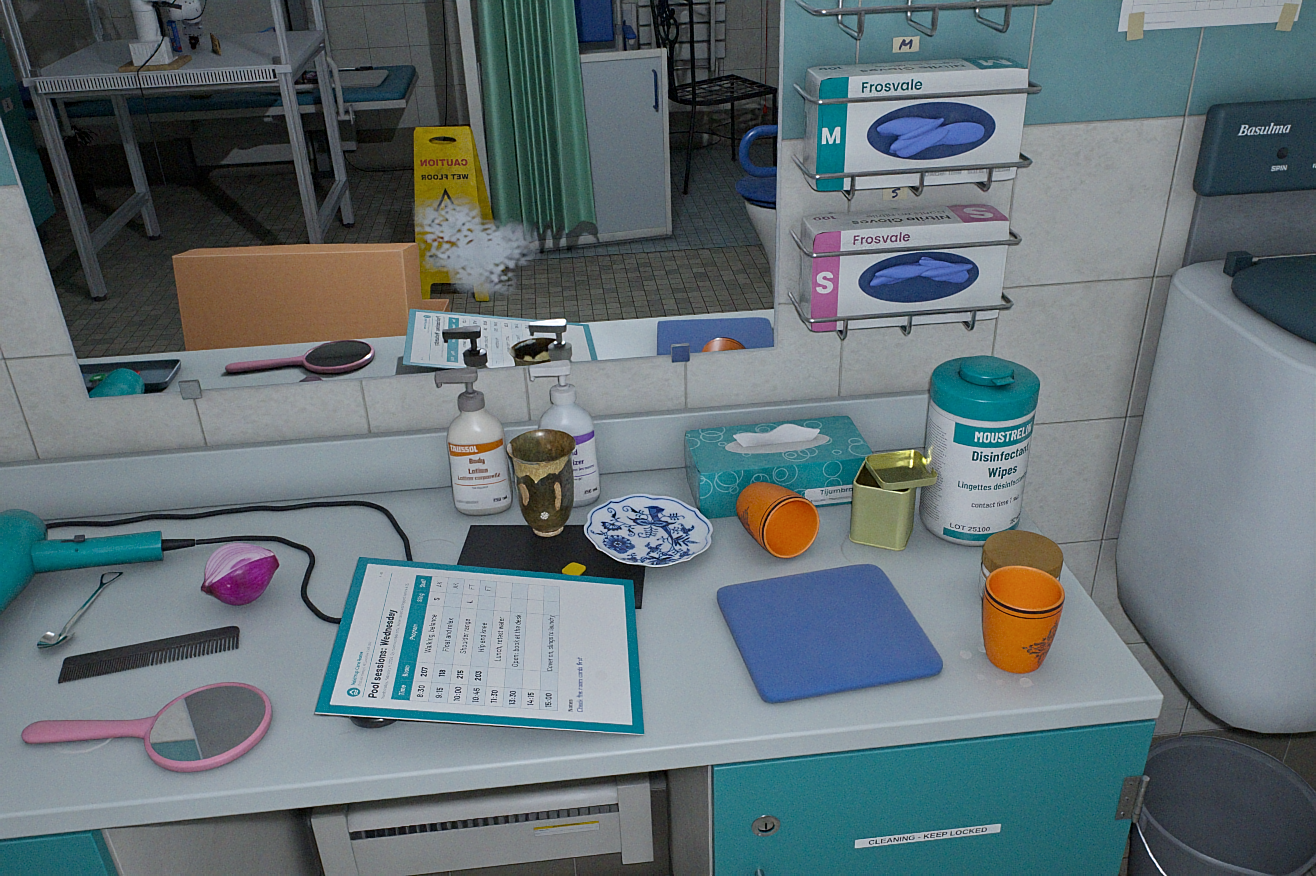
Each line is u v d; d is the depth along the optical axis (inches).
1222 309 49.75
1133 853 67.47
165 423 53.99
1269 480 47.27
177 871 46.56
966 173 49.16
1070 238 54.50
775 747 40.78
